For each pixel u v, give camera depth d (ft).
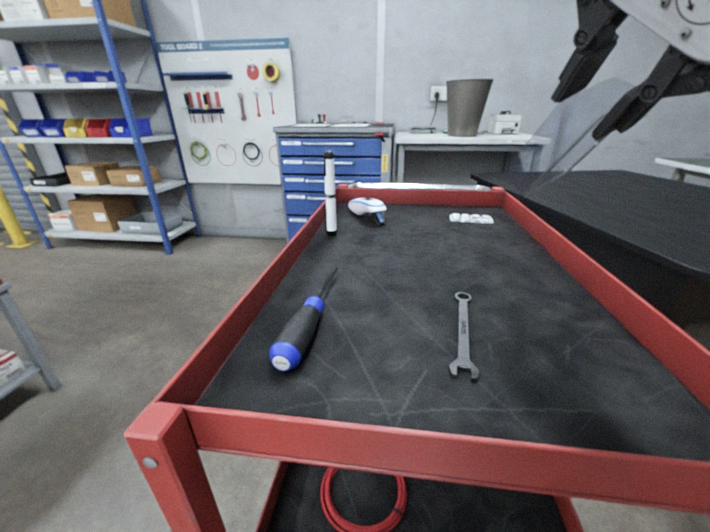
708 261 2.376
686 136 7.206
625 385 0.956
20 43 8.069
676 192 4.331
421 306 1.348
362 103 7.751
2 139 7.734
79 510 3.078
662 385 0.955
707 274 2.234
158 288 6.942
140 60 7.963
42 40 7.843
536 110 7.354
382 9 6.890
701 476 0.620
